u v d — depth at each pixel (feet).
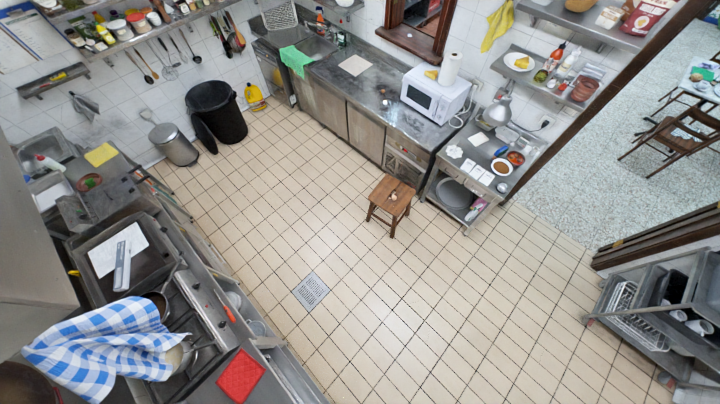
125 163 6.622
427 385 6.551
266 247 8.364
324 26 9.132
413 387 6.531
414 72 7.065
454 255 8.221
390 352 6.910
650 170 9.852
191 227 7.927
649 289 6.093
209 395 4.251
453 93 6.636
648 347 6.476
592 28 4.034
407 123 7.308
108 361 2.134
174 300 5.129
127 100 8.285
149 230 5.798
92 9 6.067
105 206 5.714
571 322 7.261
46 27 6.242
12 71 6.282
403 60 8.124
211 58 9.337
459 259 8.157
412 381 6.593
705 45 13.945
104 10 6.771
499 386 6.539
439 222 8.792
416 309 7.435
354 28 8.733
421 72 7.057
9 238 1.547
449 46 6.765
